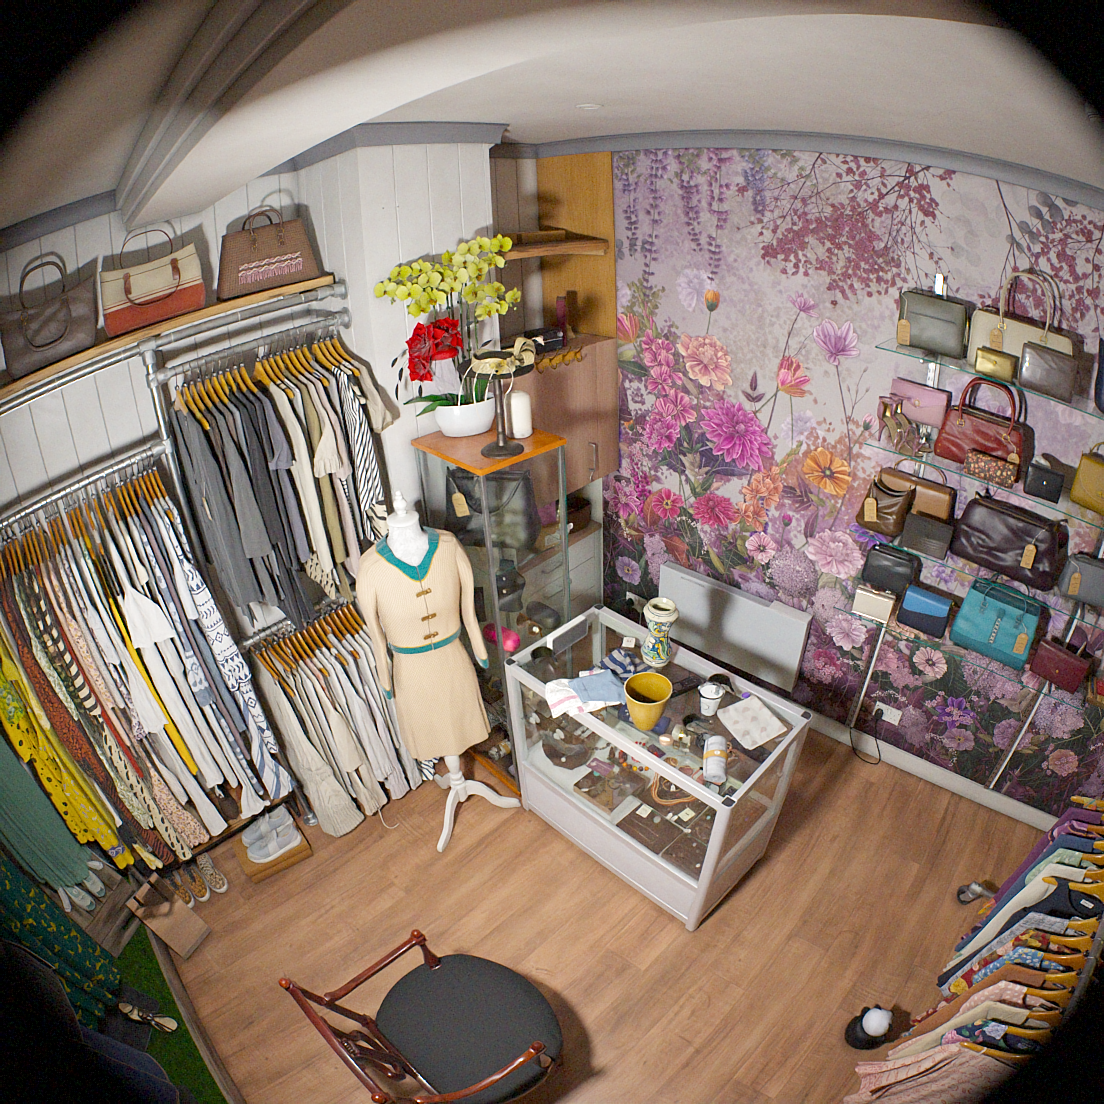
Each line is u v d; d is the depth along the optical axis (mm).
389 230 1892
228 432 1691
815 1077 1470
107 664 1533
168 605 1641
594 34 488
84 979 1183
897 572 2277
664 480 3152
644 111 1752
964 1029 866
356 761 2427
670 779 1846
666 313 2730
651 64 1098
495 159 2611
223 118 595
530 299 3114
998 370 1592
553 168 2739
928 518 2129
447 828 2580
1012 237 1532
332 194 1854
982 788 2407
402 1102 980
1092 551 1735
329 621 2443
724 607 3090
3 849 1632
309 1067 1563
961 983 1188
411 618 2025
